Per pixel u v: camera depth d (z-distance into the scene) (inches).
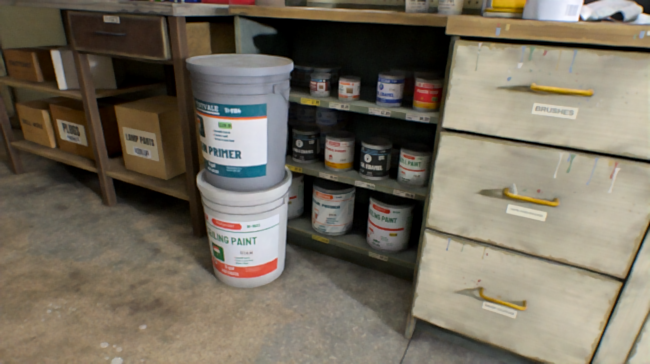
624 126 30.29
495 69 32.88
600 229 33.56
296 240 65.44
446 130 37.90
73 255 60.96
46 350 44.53
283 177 53.46
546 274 36.97
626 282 34.14
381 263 59.37
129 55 57.94
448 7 48.05
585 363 38.31
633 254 33.10
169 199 79.18
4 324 47.79
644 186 31.07
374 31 60.65
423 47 58.27
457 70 34.22
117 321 48.91
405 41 59.12
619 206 32.33
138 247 63.56
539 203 33.66
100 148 70.98
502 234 37.51
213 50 62.80
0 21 104.49
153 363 43.48
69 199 77.60
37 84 75.45
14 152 85.93
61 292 53.29
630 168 31.07
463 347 47.18
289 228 64.11
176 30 53.32
